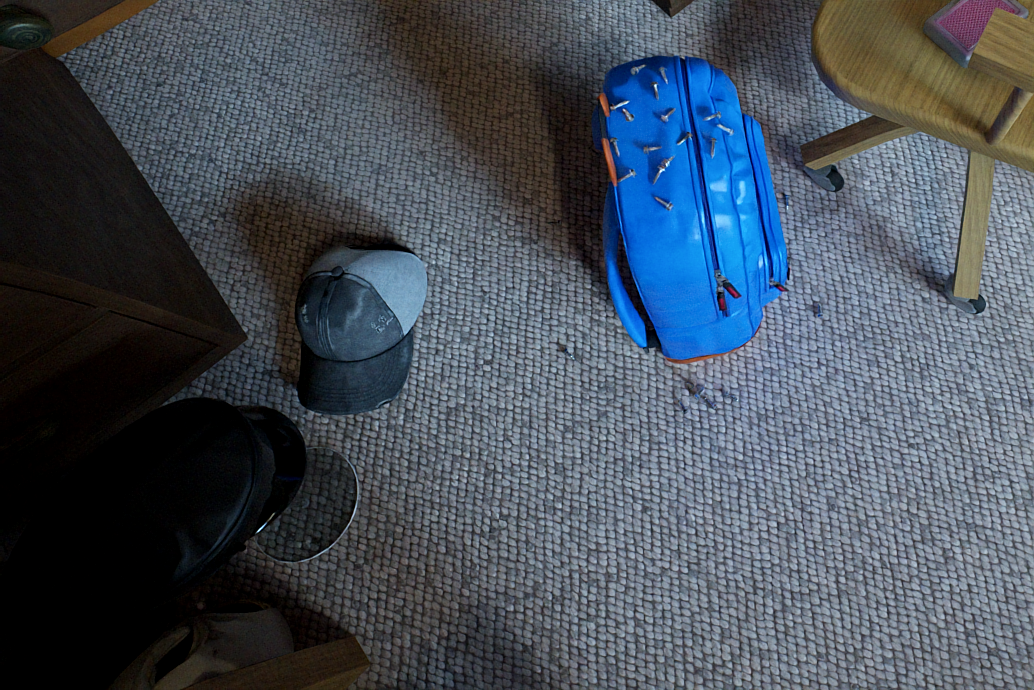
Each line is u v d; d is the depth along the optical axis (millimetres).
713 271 926
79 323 978
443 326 1266
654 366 1231
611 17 1516
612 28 1505
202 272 1299
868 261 1295
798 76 1450
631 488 1158
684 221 884
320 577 1119
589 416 1202
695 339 1106
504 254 1315
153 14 1542
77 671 1045
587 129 1412
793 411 1198
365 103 1445
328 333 1146
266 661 908
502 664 1069
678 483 1159
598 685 1056
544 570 1116
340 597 1107
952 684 1047
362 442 1194
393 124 1425
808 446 1176
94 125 1339
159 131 1431
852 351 1233
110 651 1059
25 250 901
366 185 1375
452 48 1492
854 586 1098
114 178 1240
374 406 1194
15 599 847
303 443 1007
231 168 1396
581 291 1285
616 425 1195
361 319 1152
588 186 1364
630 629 1083
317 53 1494
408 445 1191
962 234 1146
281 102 1451
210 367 1245
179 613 1108
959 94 890
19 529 1063
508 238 1327
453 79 1463
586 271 1299
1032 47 631
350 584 1114
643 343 1092
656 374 1225
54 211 1013
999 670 1053
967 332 1242
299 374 1236
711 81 976
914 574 1103
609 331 1256
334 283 1154
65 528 855
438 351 1250
